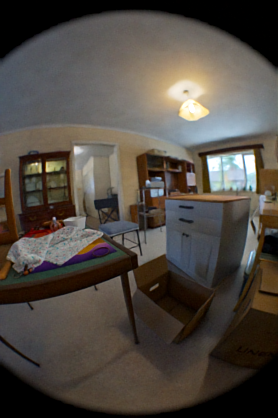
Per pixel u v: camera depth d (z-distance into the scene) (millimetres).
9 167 1428
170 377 191
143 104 1681
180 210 1185
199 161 4214
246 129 1862
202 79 853
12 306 537
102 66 724
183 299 756
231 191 3388
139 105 1709
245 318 196
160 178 2984
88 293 970
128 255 354
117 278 1214
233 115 1516
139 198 3096
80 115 1755
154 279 791
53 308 709
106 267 305
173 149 3701
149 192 2774
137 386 152
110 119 2115
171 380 168
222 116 1696
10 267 233
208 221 860
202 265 935
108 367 286
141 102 1619
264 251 705
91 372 229
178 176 3818
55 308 715
